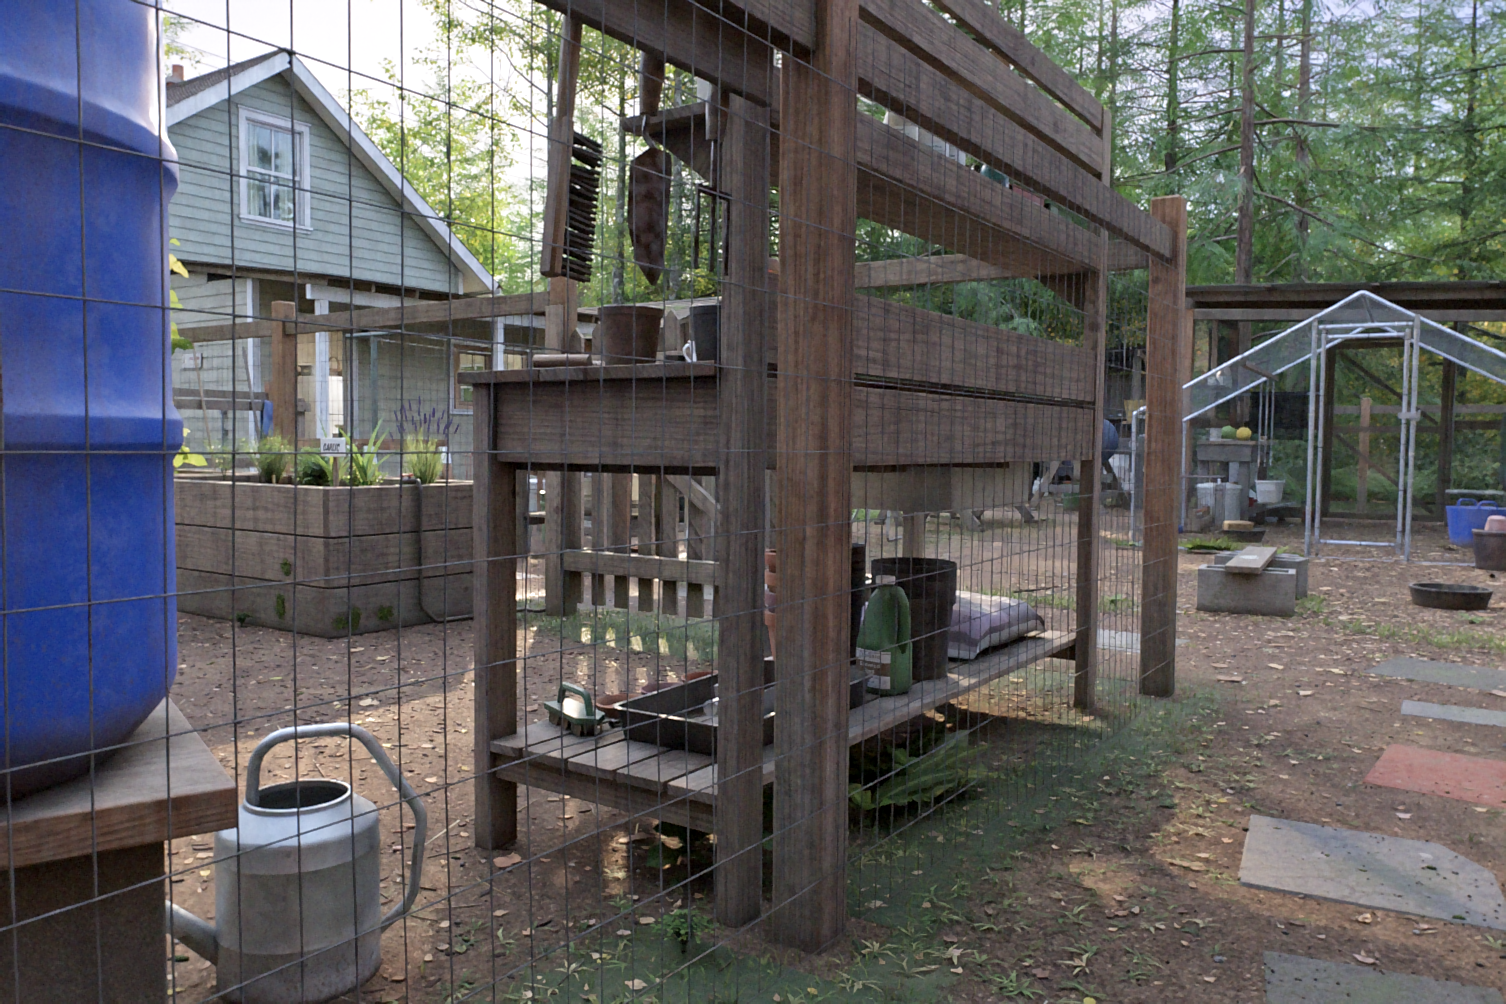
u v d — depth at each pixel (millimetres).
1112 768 2500
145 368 1028
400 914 1562
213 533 4443
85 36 937
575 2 1179
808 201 1462
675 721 1902
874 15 1898
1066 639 3043
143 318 1024
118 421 970
